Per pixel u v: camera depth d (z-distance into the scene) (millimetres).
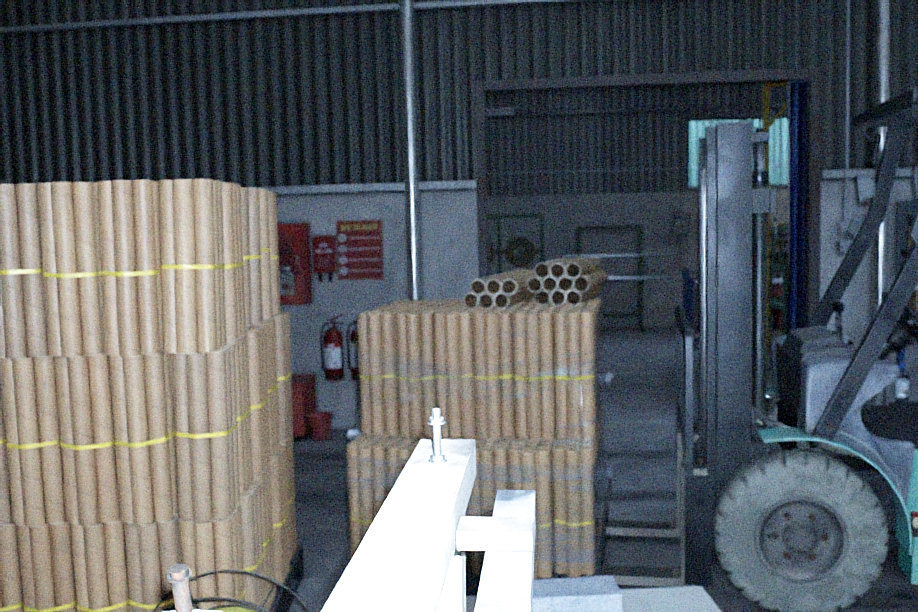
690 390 3593
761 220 3675
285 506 3844
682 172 12829
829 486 3471
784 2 6511
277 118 6966
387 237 6956
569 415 3857
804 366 3608
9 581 2907
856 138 6565
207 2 6923
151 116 7078
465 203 6871
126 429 2868
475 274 6916
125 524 2899
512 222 13116
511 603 655
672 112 12766
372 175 6946
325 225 6996
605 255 12871
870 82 6518
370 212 6951
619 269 13028
